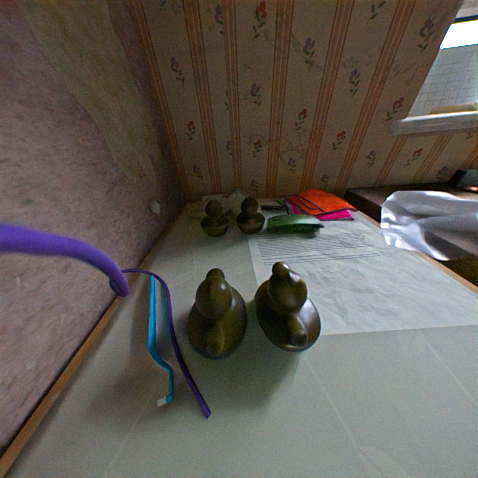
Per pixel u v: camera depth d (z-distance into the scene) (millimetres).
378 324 178
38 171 169
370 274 236
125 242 289
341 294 213
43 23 179
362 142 461
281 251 298
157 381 154
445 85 510
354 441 115
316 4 318
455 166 488
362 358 155
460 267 266
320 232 337
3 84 146
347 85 388
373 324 179
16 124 153
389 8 317
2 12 148
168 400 136
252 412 132
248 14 330
